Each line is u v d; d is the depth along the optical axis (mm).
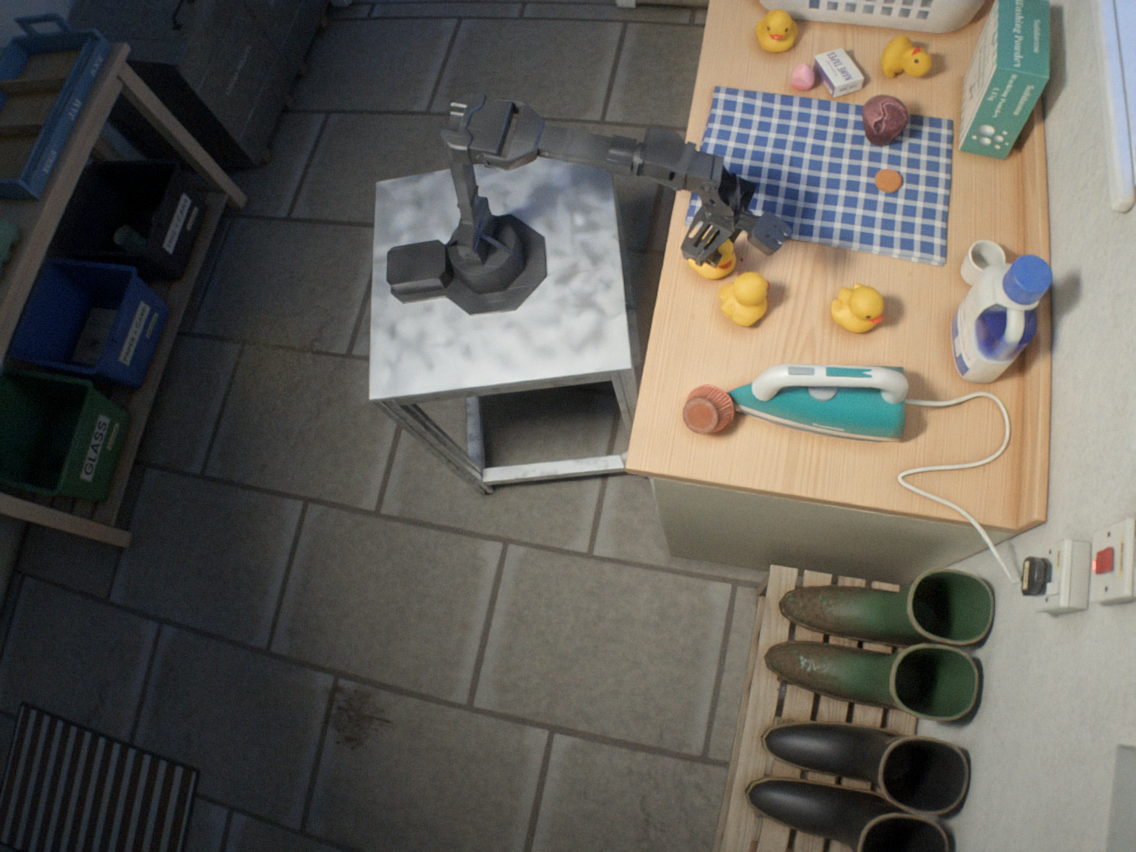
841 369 1072
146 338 2339
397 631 2124
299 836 1994
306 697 2107
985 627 1170
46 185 1822
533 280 1446
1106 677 783
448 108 2639
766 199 1327
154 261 2310
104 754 2141
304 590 2202
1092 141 1012
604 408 2220
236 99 2439
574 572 2096
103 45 1909
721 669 1963
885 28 1404
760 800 1425
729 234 1128
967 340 1119
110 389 2396
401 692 2075
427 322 1466
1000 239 1240
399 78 2722
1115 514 833
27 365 2355
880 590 1512
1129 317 860
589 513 2138
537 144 1050
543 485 2182
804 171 1333
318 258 2536
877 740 1294
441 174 1564
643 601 2044
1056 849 802
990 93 1149
